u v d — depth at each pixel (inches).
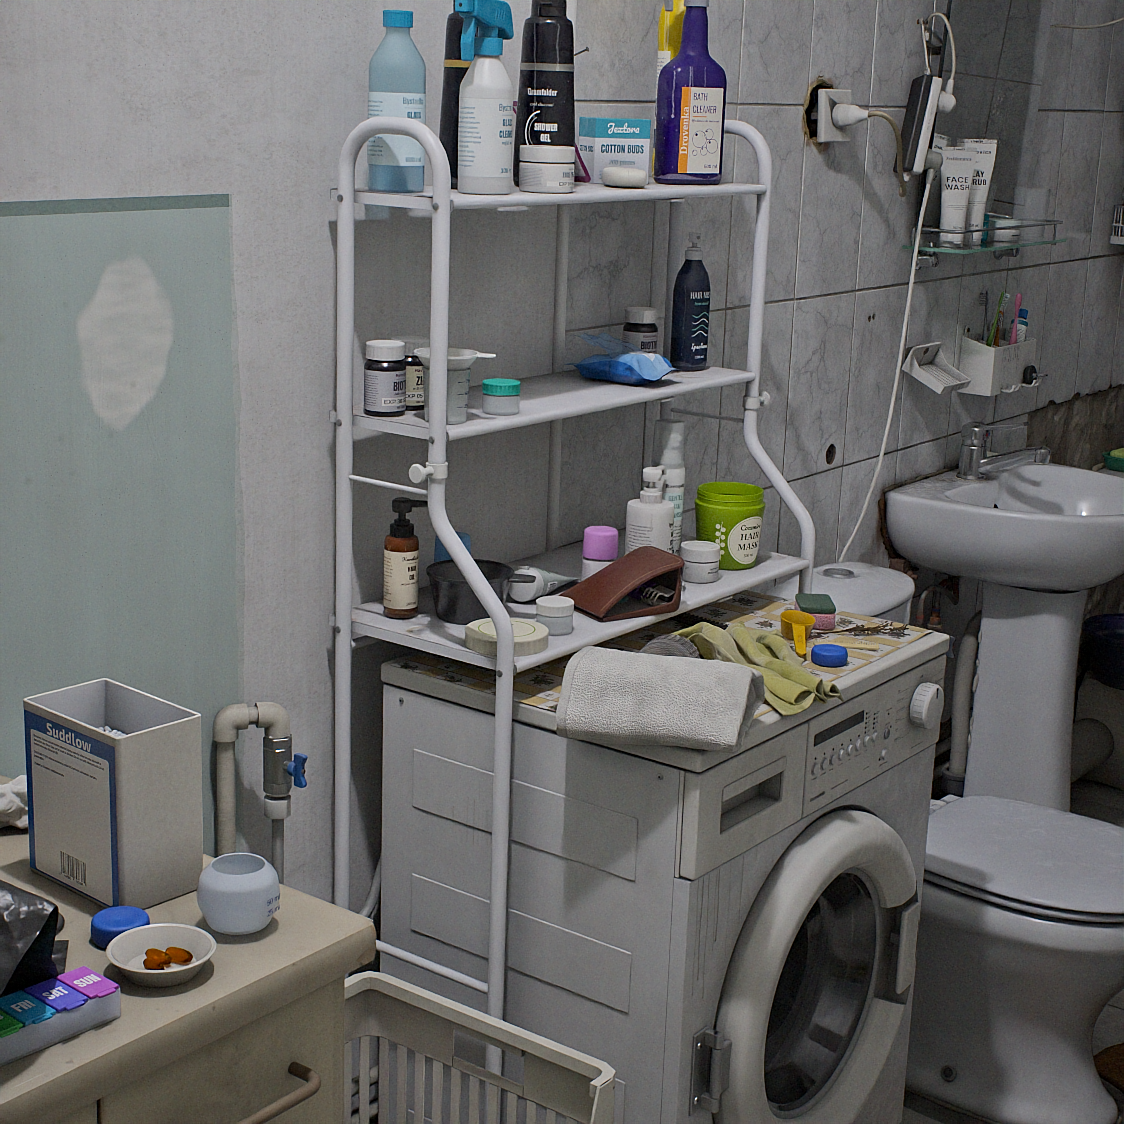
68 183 72.73
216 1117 55.19
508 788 82.85
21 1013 49.86
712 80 95.09
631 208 102.40
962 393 140.96
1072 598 134.30
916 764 95.60
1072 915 105.10
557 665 88.13
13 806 63.52
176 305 78.17
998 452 148.32
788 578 124.32
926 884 110.03
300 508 86.37
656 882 80.10
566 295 99.11
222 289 80.06
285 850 89.80
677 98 94.54
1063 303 153.46
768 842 84.09
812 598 96.57
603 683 78.62
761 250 99.99
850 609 113.48
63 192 72.61
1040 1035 111.48
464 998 88.46
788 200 115.58
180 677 82.19
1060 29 143.26
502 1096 88.11
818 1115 91.38
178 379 78.99
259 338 82.36
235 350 81.32
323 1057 58.68
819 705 85.16
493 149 81.86
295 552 86.63
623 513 107.17
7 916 48.27
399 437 91.02
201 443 80.69
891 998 96.75
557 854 83.17
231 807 84.43
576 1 95.15
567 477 102.14
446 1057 82.80
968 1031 114.17
